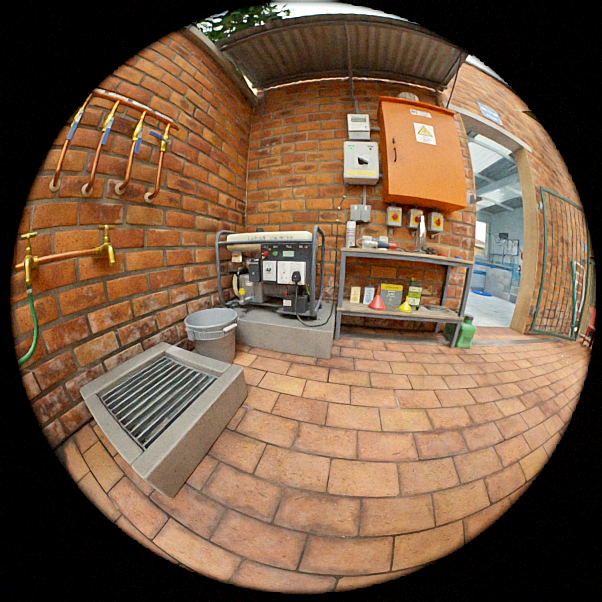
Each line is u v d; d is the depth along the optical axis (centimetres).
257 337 100.6
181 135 59.5
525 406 32.4
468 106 59.8
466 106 60.7
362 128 94.1
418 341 111.2
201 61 37.5
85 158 19.4
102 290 42.0
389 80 75.7
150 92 27.9
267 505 25.5
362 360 92.2
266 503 26.1
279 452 42.0
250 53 50.6
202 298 101.7
